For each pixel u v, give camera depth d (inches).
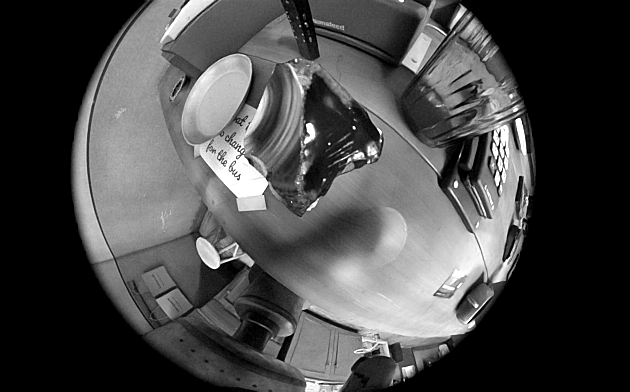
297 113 3.52
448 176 3.40
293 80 3.24
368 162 4.40
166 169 24.24
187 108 6.08
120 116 6.93
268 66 5.64
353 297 4.39
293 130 3.72
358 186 4.62
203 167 6.38
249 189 5.58
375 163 4.50
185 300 20.33
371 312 4.06
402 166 4.24
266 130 4.08
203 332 2.80
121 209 11.96
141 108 10.91
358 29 3.29
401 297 3.76
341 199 4.75
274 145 4.14
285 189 4.45
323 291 4.73
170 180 27.07
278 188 4.53
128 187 13.78
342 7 2.49
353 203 4.65
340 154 4.06
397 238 4.17
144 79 8.18
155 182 22.15
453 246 3.25
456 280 2.66
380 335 29.45
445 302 2.54
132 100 8.10
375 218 4.43
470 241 2.83
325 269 4.77
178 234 40.48
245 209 5.60
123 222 12.63
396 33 2.37
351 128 3.87
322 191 4.46
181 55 3.56
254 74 5.81
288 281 5.12
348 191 4.70
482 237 2.42
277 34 5.68
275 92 3.66
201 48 4.24
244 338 5.34
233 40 5.37
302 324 29.66
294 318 9.39
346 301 4.45
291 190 4.38
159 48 6.73
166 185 26.31
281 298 11.15
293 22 3.03
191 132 6.06
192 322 3.31
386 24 2.26
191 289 27.06
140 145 14.31
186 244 42.61
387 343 26.07
